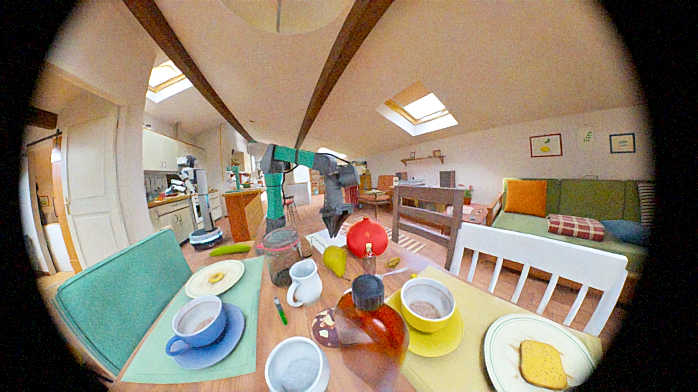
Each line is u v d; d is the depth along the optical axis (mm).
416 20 606
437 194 587
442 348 115
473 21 448
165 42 650
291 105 2203
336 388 96
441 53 771
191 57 1101
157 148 1396
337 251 382
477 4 346
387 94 1459
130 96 590
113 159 536
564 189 556
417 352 121
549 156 724
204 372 79
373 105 1741
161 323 123
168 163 1658
